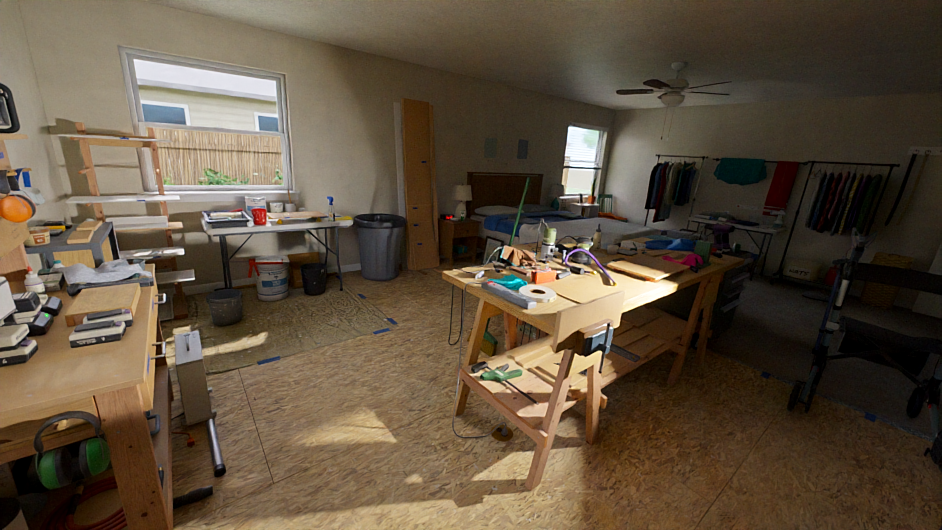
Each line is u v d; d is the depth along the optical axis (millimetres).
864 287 4455
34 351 1090
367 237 4027
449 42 3399
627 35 2911
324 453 1802
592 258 2184
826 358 2511
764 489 1759
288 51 3507
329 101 3842
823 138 4824
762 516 1620
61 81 2692
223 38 3190
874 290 4388
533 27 2869
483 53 3693
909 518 1656
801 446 2054
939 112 4078
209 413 1937
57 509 1207
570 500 1637
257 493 1575
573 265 2043
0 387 950
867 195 4212
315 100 3758
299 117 3708
